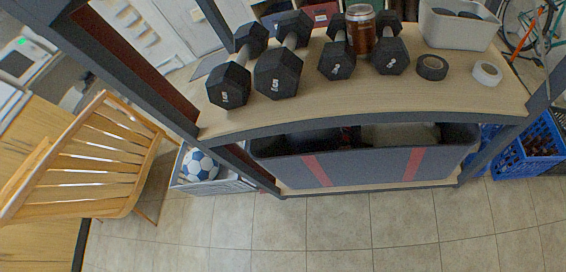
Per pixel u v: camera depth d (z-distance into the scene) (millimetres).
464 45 405
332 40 411
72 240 612
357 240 816
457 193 877
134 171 653
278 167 591
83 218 747
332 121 371
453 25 348
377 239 817
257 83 305
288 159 548
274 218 849
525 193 871
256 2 900
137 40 900
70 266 560
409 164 647
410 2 1179
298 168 614
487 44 395
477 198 867
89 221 803
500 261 767
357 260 789
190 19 1004
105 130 453
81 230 717
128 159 607
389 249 802
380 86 371
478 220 833
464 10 402
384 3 1136
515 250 780
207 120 363
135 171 660
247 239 815
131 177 635
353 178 740
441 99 359
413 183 821
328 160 580
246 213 856
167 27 951
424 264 778
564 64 224
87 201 397
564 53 998
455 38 385
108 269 693
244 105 365
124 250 755
